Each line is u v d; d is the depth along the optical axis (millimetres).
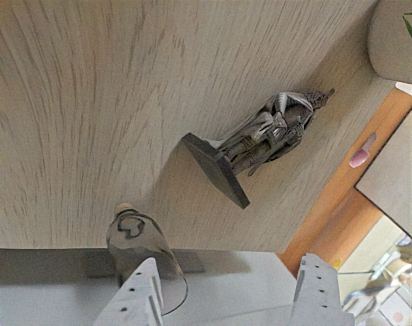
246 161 175
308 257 108
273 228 296
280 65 146
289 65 150
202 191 197
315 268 101
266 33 123
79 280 197
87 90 97
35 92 89
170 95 123
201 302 276
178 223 206
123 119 117
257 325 301
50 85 90
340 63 168
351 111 218
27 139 96
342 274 2830
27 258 174
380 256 3182
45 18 80
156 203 177
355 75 185
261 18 115
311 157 240
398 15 130
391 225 2573
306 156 236
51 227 132
